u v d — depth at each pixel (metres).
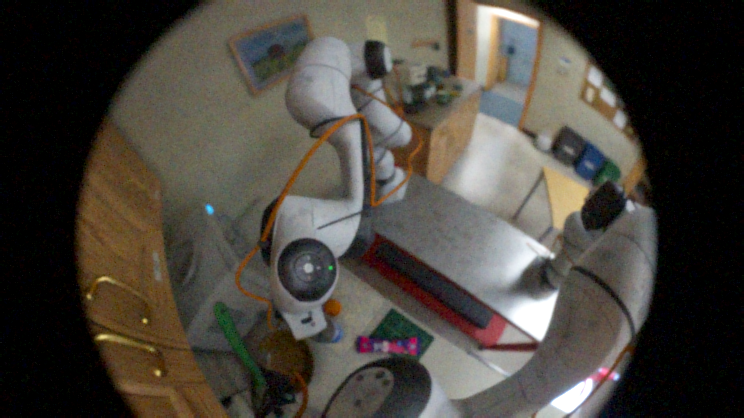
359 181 0.305
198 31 0.241
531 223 1.596
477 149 2.208
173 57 0.245
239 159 0.806
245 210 0.989
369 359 0.568
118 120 0.194
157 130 0.391
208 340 0.486
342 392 0.132
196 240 0.565
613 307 0.053
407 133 0.591
